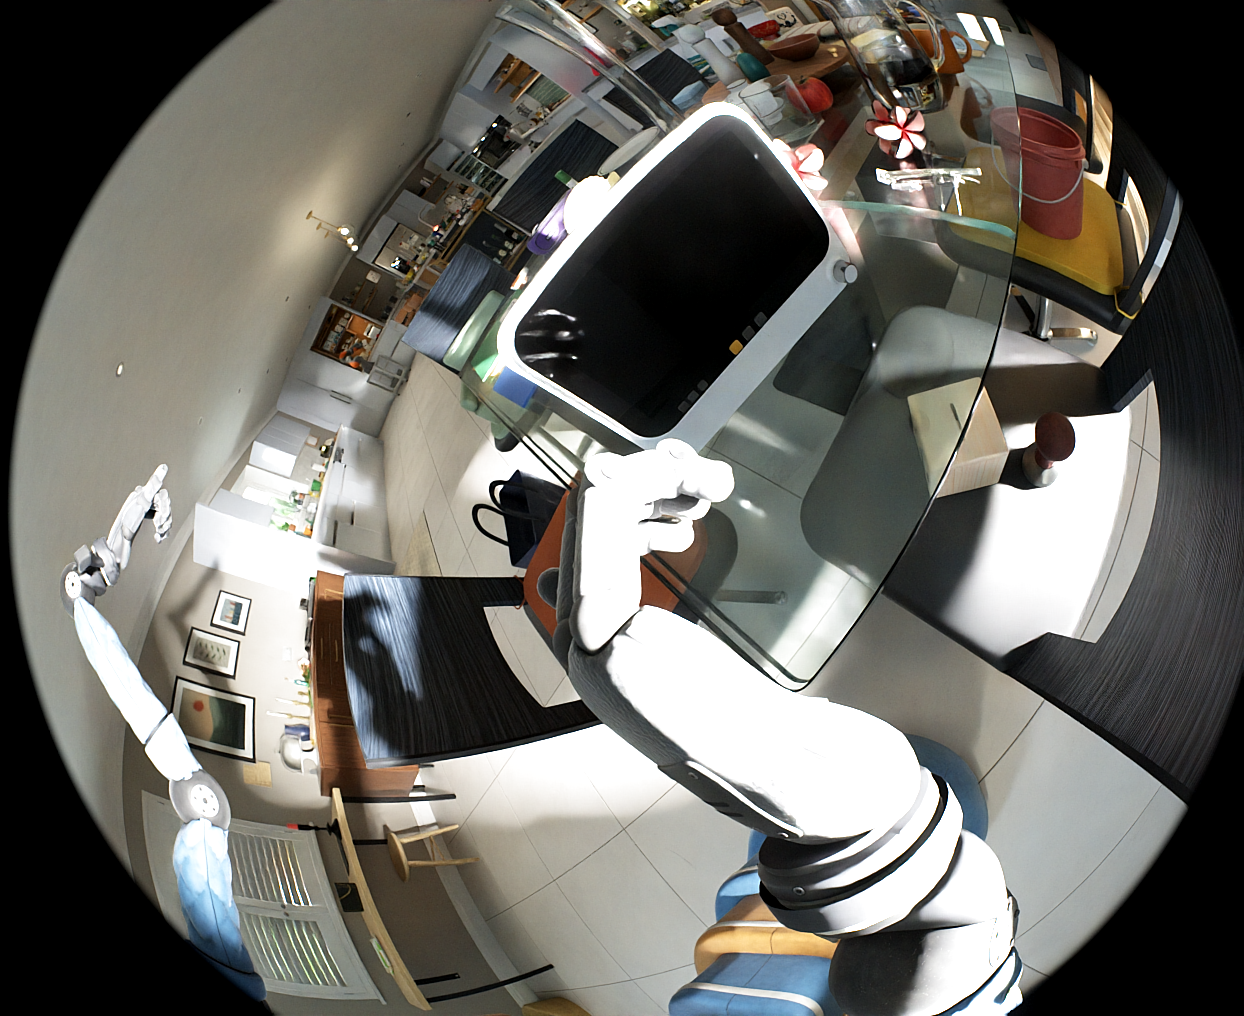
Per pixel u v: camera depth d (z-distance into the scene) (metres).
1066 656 0.192
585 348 0.229
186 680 1.184
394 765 0.365
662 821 0.958
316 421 6.060
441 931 1.073
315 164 1.512
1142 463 0.339
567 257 0.190
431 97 2.544
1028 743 0.429
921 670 0.677
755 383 0.292
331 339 5.743
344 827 1.080
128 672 0.120
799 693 0.856
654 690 0.080
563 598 0.116
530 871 1.215
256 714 1.549
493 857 1.396
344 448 4.826
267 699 1.724
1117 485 0.214
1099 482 0.237
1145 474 0.330
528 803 1.348
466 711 0.528
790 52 0.314
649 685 0.081
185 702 1.066
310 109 0.805
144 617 1.098
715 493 0.137
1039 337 0.544
